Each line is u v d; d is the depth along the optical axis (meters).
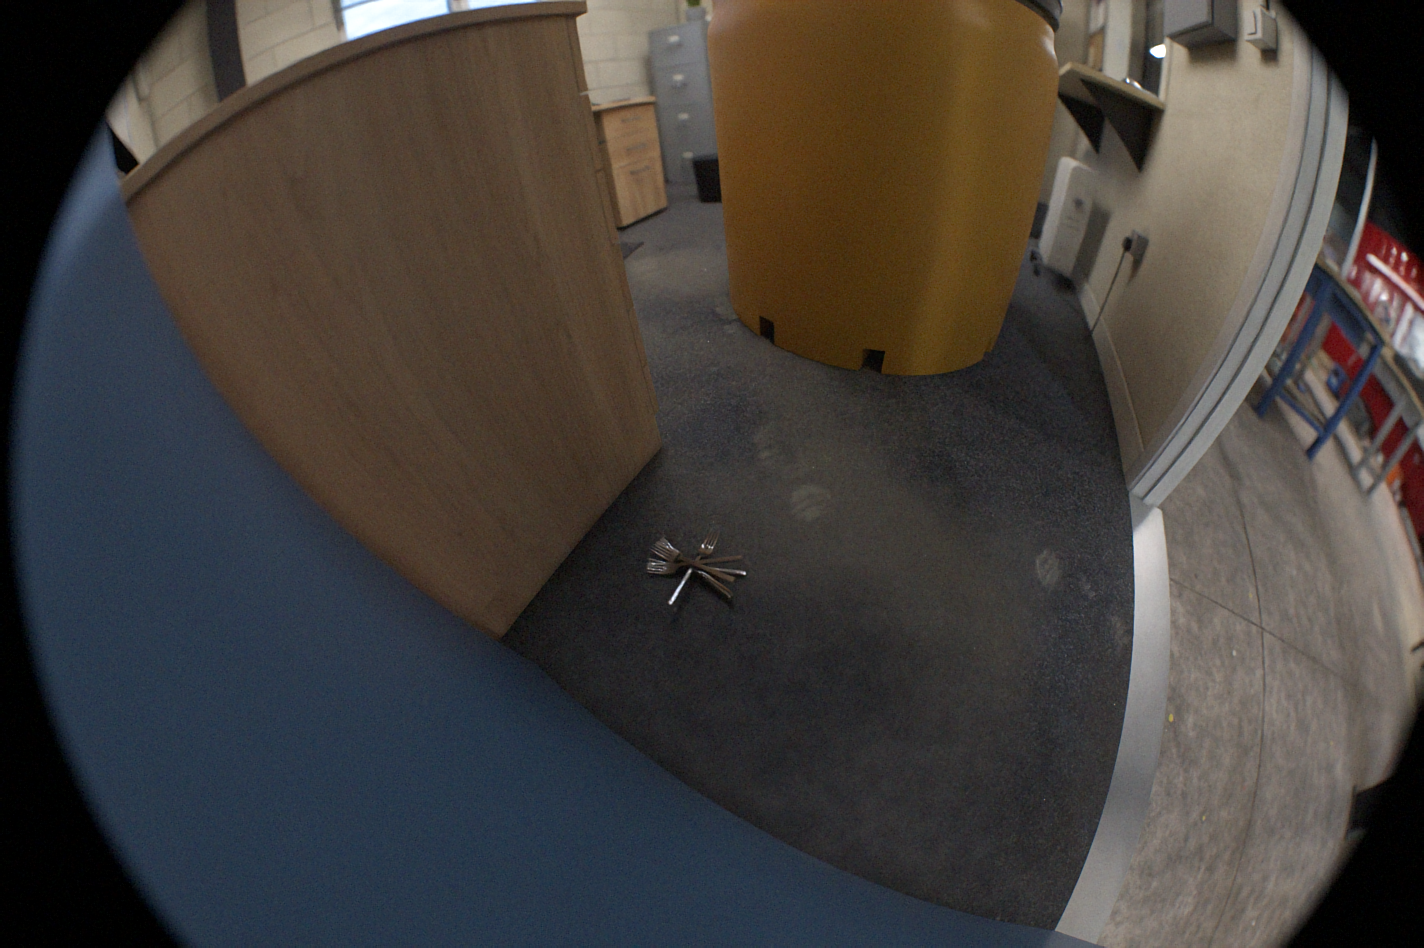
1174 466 0.599
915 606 0.650
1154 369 0.696
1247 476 0.693
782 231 0.864
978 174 0.603
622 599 0.702
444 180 0.305
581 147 0.430
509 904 0.070
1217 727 0.339
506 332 0.477
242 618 0.070
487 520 0.559
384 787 0.079
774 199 0.814
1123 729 0.428
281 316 0.214
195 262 0.105
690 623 0.668
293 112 0.118
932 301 0.853
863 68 0.489
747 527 0.779
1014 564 0.673
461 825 0.095
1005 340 1.139
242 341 0.183
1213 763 0.297
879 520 0.765
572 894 0.098
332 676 0.105
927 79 0.468
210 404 0.118
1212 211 0.363
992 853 0.368
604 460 0.766
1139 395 0.768
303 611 0.119
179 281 0.095
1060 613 0.595
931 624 0.626
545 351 0.549
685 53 1.849
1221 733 0.326
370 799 0.068
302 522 0.189
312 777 0.053
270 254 0.177
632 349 0.716
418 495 0.438
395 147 0.235
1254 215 0.221
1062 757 0.436
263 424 0.229
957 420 0.919
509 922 0.062
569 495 0.712
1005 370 1.038
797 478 0.843
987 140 0.541
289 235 0.186
